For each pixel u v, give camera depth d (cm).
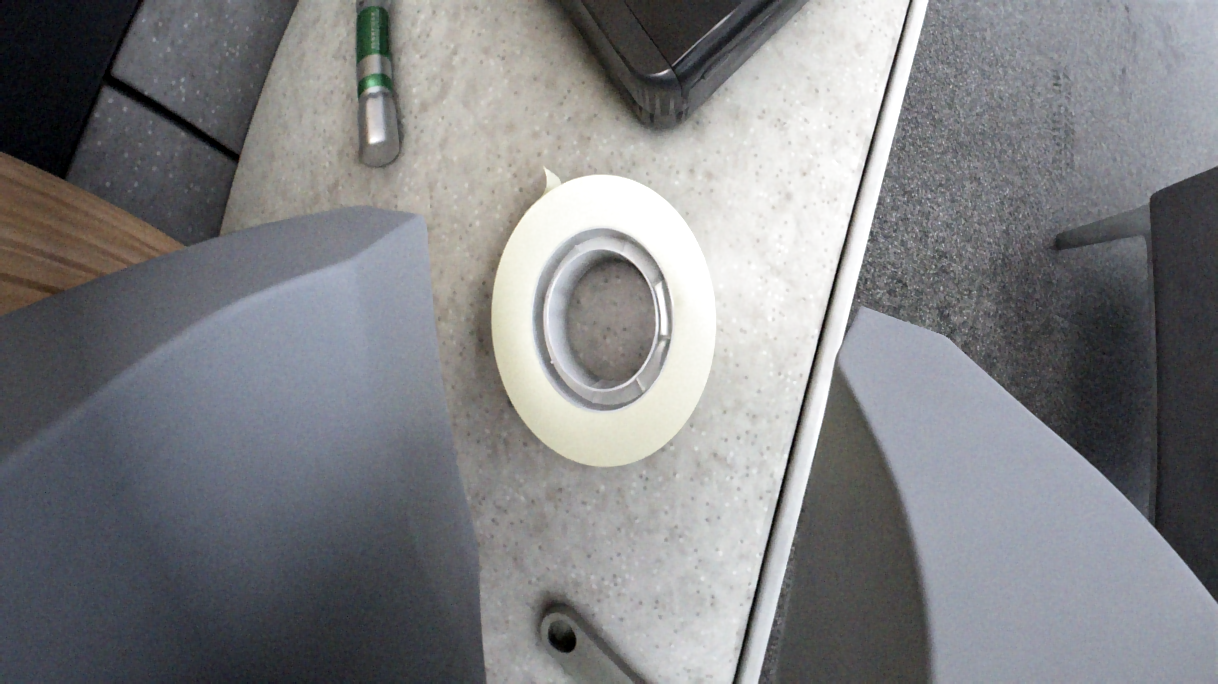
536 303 8.7
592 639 8.1
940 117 103.8
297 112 6.6
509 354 8.0
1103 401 107.7
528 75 10.9
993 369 95.8
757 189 13.3
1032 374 99.8
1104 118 130.3
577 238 9.5
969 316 96.0
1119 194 126.2
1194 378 68.7
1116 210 124.2
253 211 5.1
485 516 8.0
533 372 8.2
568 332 10.1
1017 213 107.6
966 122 106.7
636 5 9.8
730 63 12.0
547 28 11.4
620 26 9.5
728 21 10.8
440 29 9.8
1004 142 110.5
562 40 11.6
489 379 8.9
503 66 10.6
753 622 10.4
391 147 8.1
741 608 10.4
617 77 10.8
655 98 10.2
